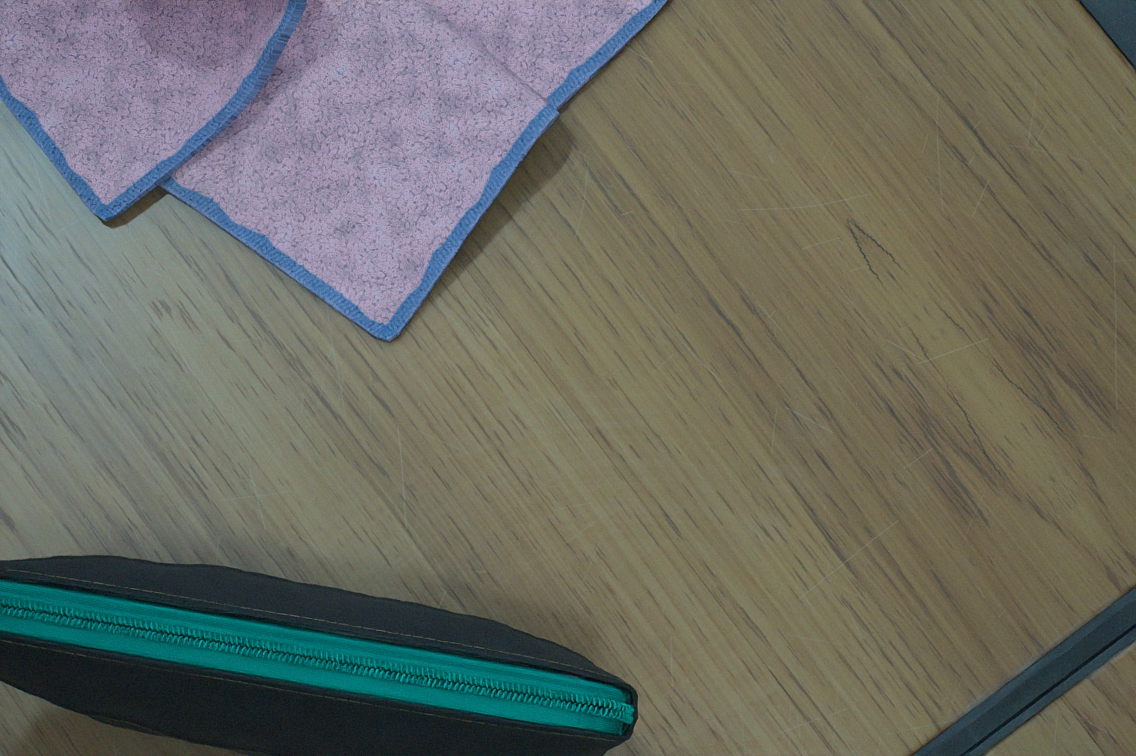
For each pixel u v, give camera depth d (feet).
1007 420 2.852
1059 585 2.814
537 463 2.839
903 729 2.780
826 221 2.899
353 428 2.846
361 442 2.843
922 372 2.863
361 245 2.871
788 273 2.886
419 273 2.860
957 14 2.952
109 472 2.834
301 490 2.831
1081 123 2.925
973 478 2.838
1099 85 2.935
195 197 2.886
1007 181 2.910
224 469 2.835
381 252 2.867
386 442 2.843
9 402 2.850
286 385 2.856
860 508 2.831
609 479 2.836
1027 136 2.922
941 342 2.871
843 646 2.799
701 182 2.908
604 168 2.910
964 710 2.786
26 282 2.878
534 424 2.848
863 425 2.850
